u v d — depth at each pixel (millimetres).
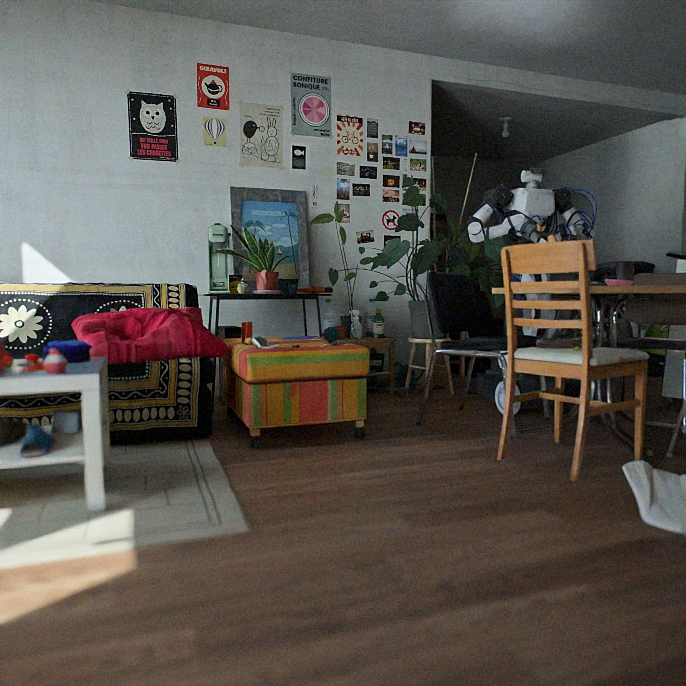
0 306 2995
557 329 5535
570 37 4005
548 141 6197
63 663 1090
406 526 1731
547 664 1083
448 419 3220
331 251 4150
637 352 2330
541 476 2204
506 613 1257
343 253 4183
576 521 1766
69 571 1454
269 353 2591
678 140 5320
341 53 4059
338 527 1725
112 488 2067
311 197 4067
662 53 4276
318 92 4022
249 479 2178
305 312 3952
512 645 1142
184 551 1566
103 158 3587
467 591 1351
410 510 1860
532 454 2509
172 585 1383
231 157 3855
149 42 3624
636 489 2020
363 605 1291
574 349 2346
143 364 2611
